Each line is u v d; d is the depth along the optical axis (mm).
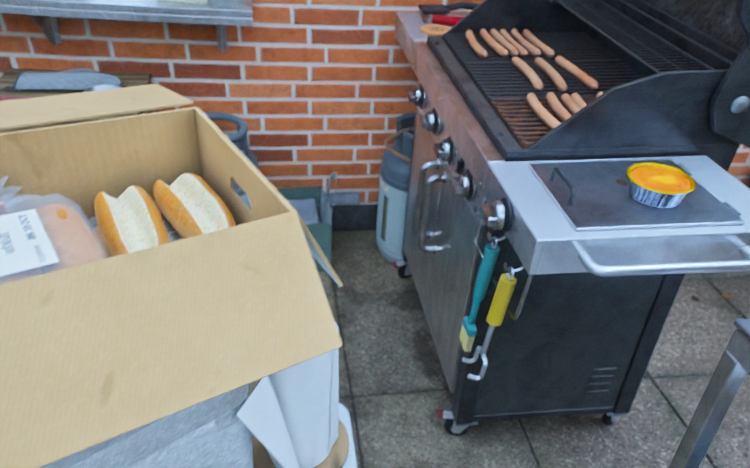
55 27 2192
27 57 2238
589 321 1718
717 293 2617
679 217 1237
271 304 606
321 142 2566
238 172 765
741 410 2122
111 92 907
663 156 1476
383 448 1894
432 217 1998
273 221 635
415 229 2010
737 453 1984
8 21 2168
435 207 1958
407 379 2119
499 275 1571
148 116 821
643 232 1200
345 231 2815
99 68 2285
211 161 846
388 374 2132
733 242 1231
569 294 1652
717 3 1784
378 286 2511
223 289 594
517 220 1244
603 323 1730
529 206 1254
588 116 1388
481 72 1769
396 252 2584
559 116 1525
